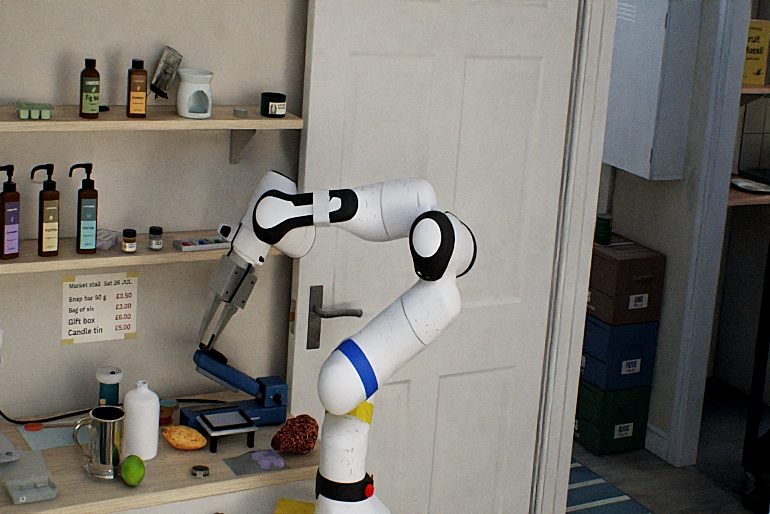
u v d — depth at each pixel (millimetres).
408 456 4029
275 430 3577
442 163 3879
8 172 3211
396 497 4044
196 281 3697
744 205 6875
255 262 3161
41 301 3468
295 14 3696
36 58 3334
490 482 4229
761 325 5479
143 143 3532
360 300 3824
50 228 3286
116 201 3524
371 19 3655
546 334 4318
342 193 2985
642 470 5876
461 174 3931
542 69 4010
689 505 5594
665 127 5747
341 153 3690
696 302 5809
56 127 3207
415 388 3991
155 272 3625
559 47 4026
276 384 3588
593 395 5968
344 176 3717
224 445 3454
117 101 3470
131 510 3156
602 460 5930
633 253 5914
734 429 6448
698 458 6069
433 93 3814
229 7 3586
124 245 3392
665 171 5799
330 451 3021
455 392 4079
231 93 3640
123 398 3649
